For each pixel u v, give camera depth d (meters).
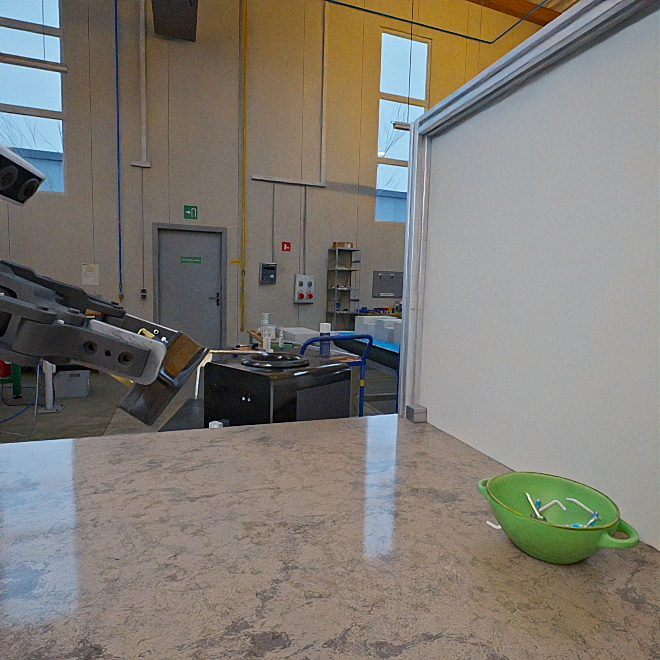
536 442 0.720
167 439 0.878
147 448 0.827
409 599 0.439
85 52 5.711
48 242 5.782
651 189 0.542
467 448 0.873
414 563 0.498
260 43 6.426
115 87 5.863
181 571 0.473
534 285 0.723
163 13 5.426
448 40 7.437
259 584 0.455
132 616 0.407
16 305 0.173
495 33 7.728
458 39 7.498
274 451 0.829
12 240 5.647
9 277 0.201
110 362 0.200
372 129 7.138
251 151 6.534
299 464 0.771
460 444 0.895
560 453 0.674
